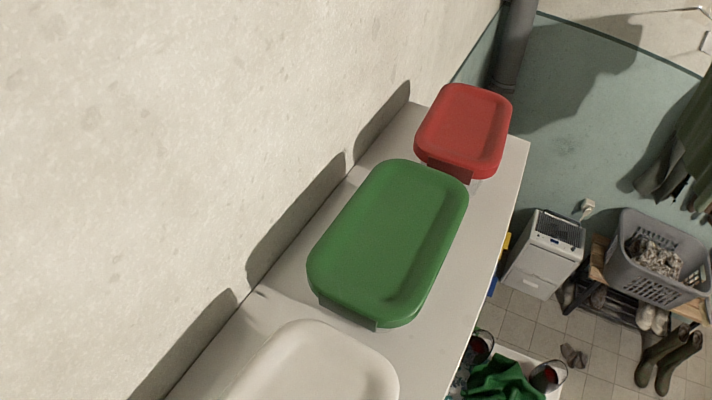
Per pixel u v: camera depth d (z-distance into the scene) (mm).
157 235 205
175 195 208
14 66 100
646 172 1370
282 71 257
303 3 244
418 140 389
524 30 1285
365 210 326
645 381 1512
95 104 140
